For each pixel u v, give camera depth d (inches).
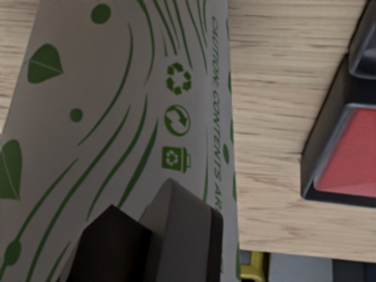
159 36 5.30
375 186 9.19
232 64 7.95
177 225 2.27
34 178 4.76
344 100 7.30
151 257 2.24
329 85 8.12
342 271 70.57
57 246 4.42
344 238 12.95
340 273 71.81
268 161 10.26
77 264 2.09
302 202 11.58
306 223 12.49
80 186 4.61
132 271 2.22
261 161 10.29
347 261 67.73
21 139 5.07
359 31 6.83
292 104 8.62
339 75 7.60
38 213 4.59
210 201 5.02
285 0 6.79
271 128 9.28
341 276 71.10
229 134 5.68
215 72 5.64
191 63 5.38
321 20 7.01
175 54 5.31
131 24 5.28
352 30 7.11
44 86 5.20
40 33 5.65
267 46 7.54
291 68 7.88
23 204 4.69
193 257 2.21
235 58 7.83
